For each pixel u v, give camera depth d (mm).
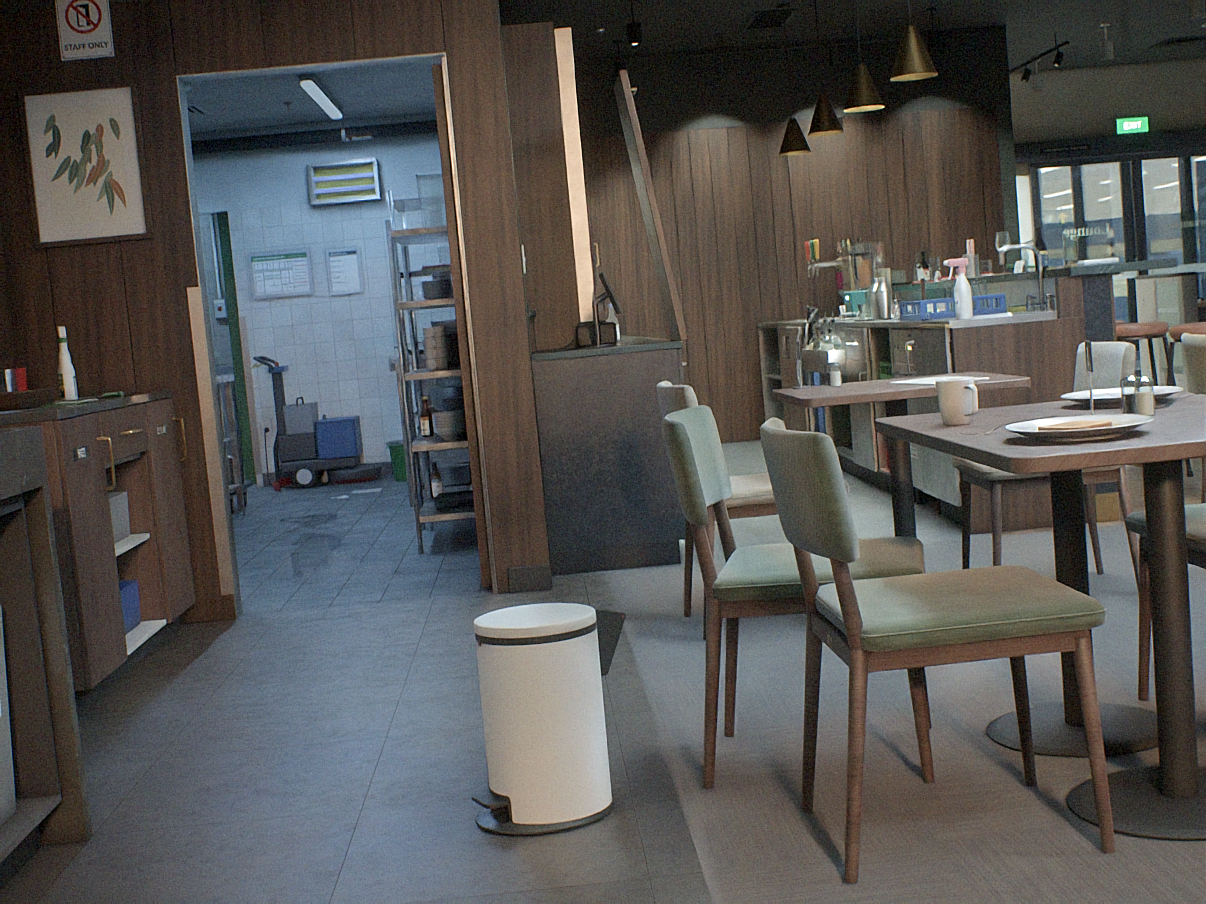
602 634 3258
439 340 7283
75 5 5724
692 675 4366
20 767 3280
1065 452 2608
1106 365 5067
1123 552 5661
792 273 11659
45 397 5036
